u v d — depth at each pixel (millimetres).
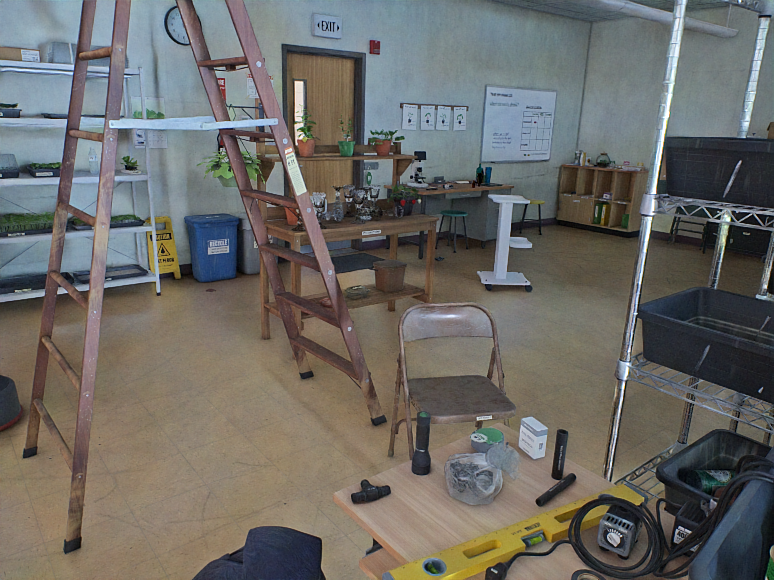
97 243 2013
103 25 4782
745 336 1600
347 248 6981
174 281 5464
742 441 1659
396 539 1120
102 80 4872
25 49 4112
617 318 4826
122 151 5097
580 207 8724
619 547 1078
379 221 4033
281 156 2424
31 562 2053
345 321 2787
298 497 2447
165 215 5456
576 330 4517
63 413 3055
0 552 2094
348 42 6201
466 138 7592
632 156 8396
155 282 5413
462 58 7226
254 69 2282
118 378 3470
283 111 5921
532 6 7582
